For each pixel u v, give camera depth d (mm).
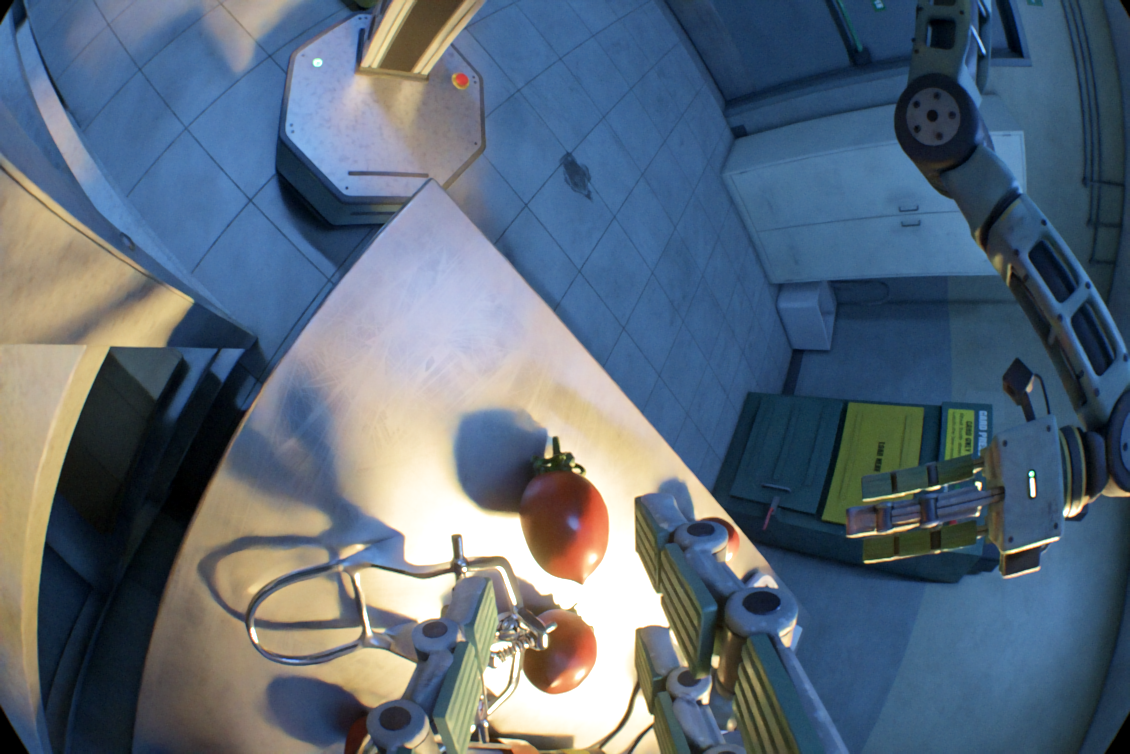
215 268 705
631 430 341
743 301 2292
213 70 599
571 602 304
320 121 635
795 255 2258
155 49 446
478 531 249
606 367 1542
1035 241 146
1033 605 773
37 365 51
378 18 556
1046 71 532
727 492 2057
